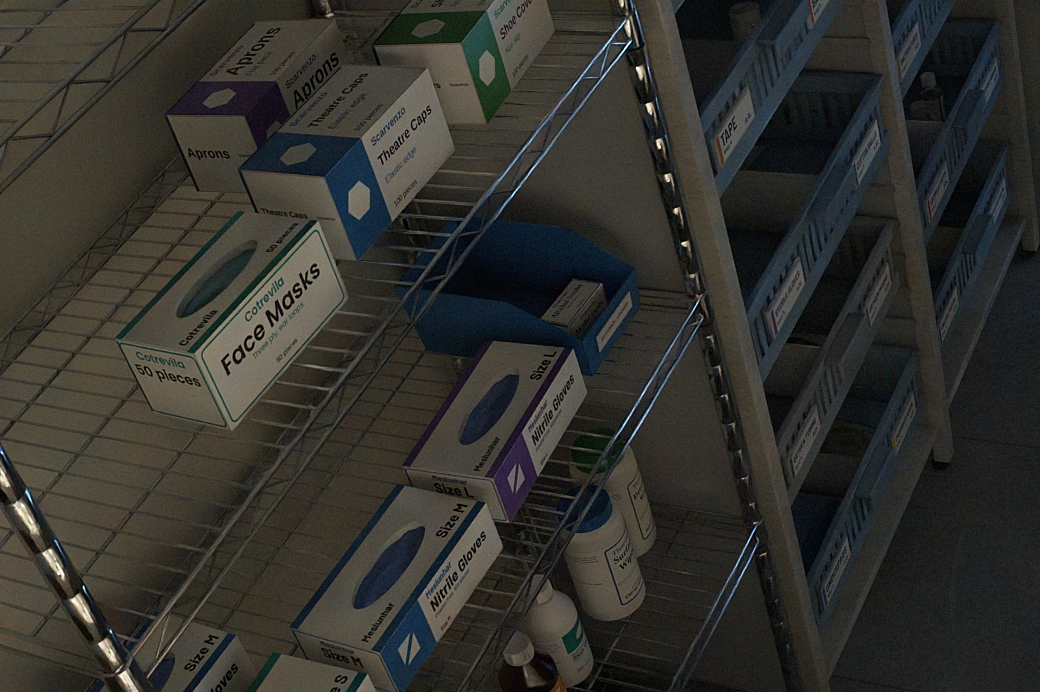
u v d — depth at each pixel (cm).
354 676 171.7
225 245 158.1
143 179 191.6
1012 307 347.5
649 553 265.2
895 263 290.4
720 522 242.6
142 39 188.6
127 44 186.7
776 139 281.0
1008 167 345.2
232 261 157.4
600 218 222.2
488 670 181.1
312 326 158.6
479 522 185.9
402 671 177.2
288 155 165.9
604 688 278.6
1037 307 345.5
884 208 283.6
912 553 304.3
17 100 119.8
